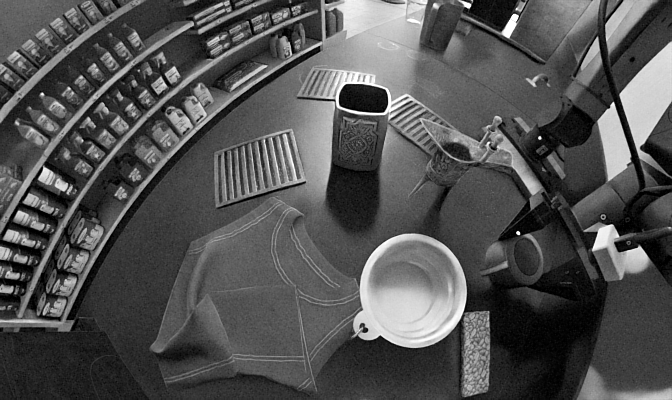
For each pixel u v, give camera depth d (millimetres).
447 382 241
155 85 917
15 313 629
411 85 395
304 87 388
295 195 317
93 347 197
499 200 315
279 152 337
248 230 301
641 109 137
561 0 270
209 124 1485
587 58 317
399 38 473
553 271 210
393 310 267
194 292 253
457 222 303
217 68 1444
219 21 921
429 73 414
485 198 315
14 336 94
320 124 357
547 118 231
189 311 243
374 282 268
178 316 267
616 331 116
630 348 92
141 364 245
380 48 447
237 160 335
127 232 308
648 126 125
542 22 370
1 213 446
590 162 248
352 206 311
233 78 1418
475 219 305
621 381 86
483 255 289
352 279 282
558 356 173
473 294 273
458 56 456
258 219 305
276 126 359
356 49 443
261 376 248
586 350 137
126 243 302
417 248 260
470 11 535
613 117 202
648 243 74
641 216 80
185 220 310
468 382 227
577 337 159
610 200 111
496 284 271
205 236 299
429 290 273
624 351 97
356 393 242
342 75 403
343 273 285
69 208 813
